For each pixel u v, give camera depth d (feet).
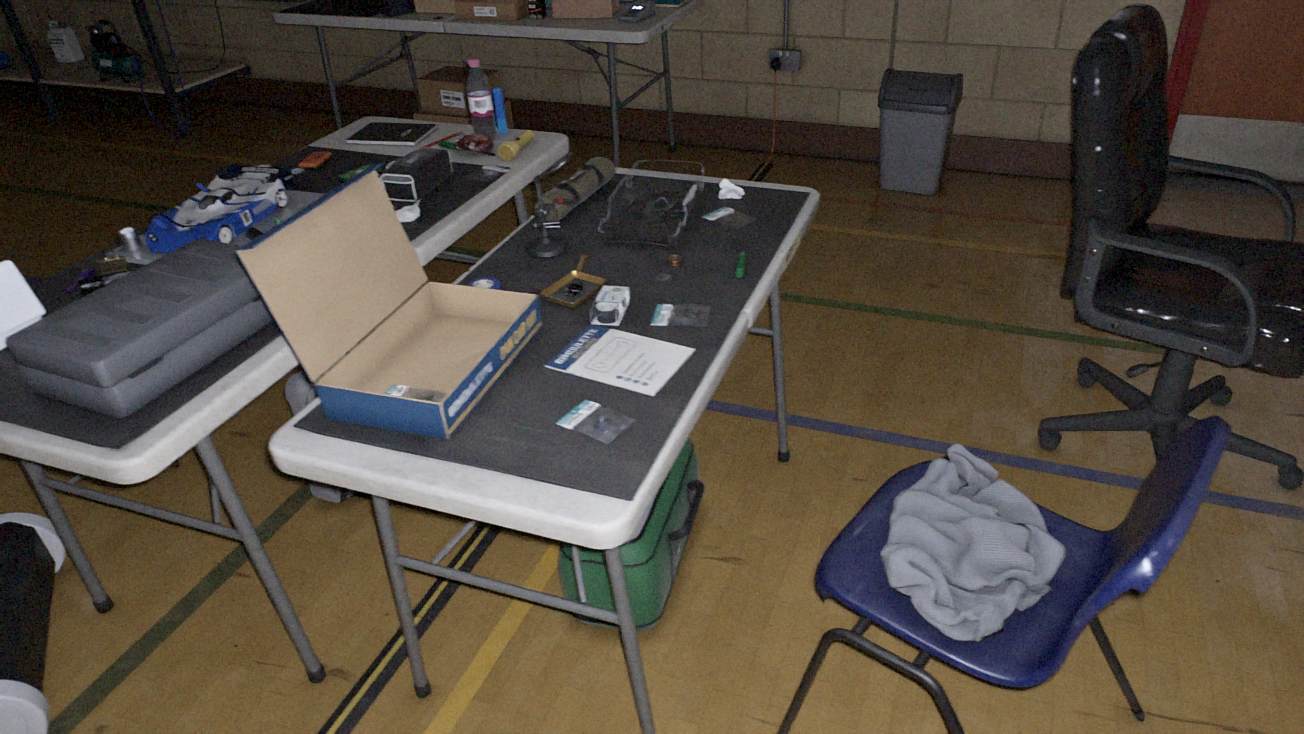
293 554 7.272
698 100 14.431
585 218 6.608
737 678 6.131
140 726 5.987
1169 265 7.364
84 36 18.227
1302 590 6.593
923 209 12.392
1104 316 6.870
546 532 4.050
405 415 4.442
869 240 11.656
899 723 5.801
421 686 6.029
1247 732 5.661
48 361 4.649
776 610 6.611
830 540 7.185
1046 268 10.853
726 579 6.880
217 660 6.417
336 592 6.914
